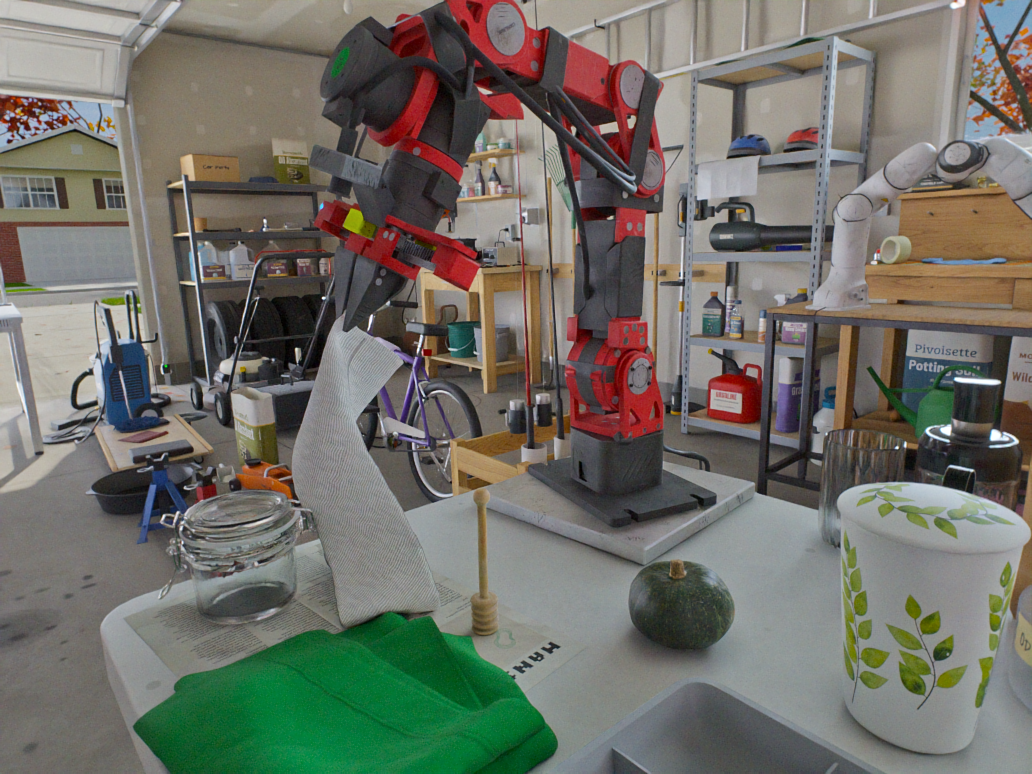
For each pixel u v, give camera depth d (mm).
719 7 3460
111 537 2455
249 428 2995
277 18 4766
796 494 2680
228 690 396
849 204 2243
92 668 1680
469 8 500
